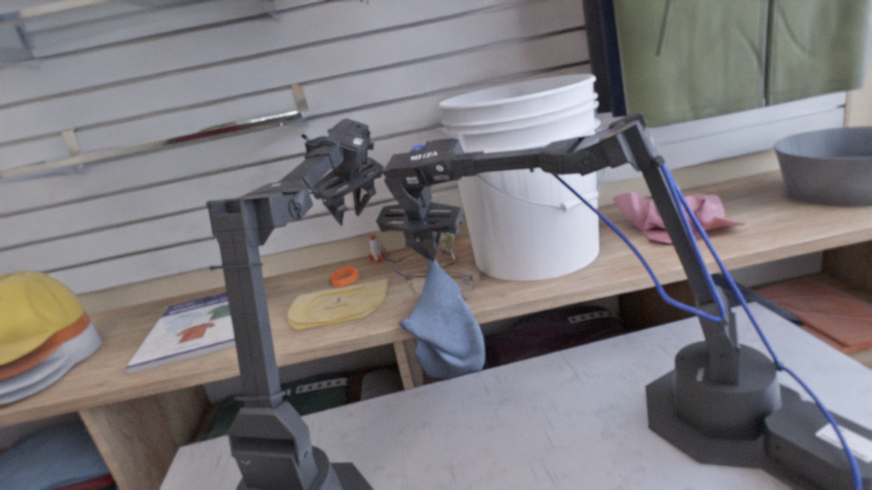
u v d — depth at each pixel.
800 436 0.598
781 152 1.108
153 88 1.116
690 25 0.911
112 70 1.096
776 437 0.610
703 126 1.264
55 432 1.254
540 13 1.140
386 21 1.116
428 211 0.874
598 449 0.706
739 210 1.133
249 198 0.582
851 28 0.925
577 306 1.319
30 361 0.949
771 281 1.448
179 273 1.287
